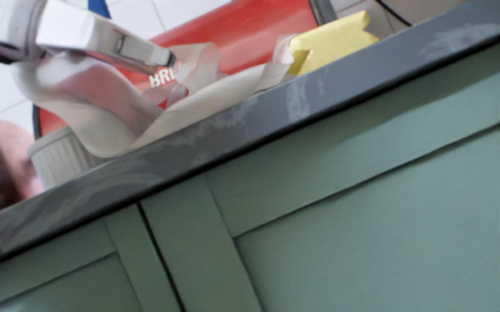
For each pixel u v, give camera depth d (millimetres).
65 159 1306
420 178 1255
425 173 1254
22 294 1322
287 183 1268
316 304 1274
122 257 1296
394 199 1260
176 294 1297
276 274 1279
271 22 1535
